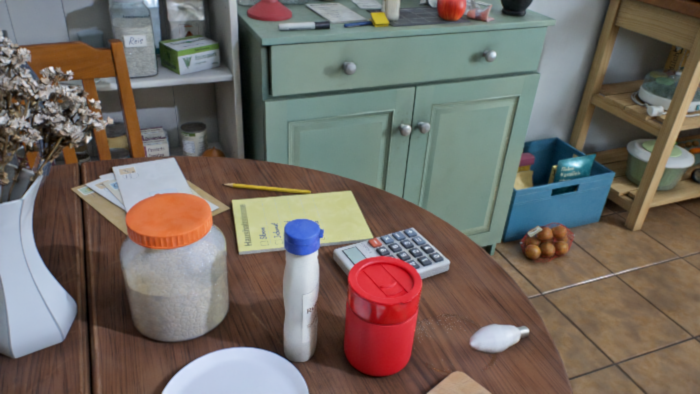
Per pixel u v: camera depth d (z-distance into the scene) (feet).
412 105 5.380
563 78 7.929
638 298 6.544
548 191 7.157
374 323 2.040
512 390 2.189
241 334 2.357
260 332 2.372
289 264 2.041
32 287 2.163
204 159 3.629
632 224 7.705
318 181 3.470
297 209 3.153
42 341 2.225
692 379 5.561
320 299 2.564
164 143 5.263
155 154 5.267
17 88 1.706
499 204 6.558
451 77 5.394
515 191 6.941
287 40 4.567
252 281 2.644
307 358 2.237
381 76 5.089
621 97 7.770
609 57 7.768
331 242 2.909
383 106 5.259
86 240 2.852
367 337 2.080
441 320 2.492
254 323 2.414
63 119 1.939
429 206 6.144
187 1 5.244
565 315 6.233
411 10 5.495
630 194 7.839
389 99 5.246
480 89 5.603
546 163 8.534
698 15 6.378
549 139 8.281
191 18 5.267
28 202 2.025
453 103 5.552
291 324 2.152
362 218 3.112
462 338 2.407
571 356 5.718
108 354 2.232
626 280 6.812
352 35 4.766
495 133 5.982
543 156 8.431
